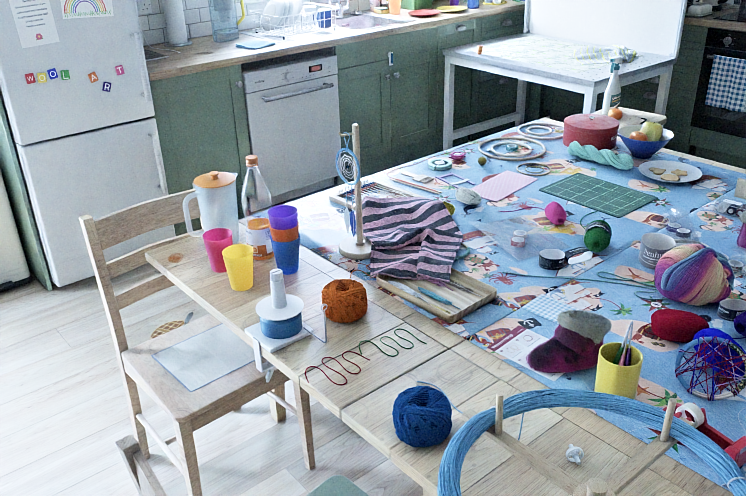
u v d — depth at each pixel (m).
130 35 3.073
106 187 3.233
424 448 1.269
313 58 3.864
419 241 1.978
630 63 3.832
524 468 1.219
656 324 1.521
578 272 1.815
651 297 1.698
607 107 3.317
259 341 1.564
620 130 2.570
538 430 1.302
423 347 1.544
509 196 2.263
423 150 4.747
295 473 2.238
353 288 1.641
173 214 2.124
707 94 4.131
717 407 1.342
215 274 1.862
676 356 1.487
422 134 4.596
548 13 4.506
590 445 1.264
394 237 1.976
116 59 3.068
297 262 1.850
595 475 1.200
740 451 1.169
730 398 1.364
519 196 2.261
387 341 1.568
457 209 2.184
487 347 1.534
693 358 1.480
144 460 1.128
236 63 3.513
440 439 1.263
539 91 5.107
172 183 3.551
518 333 1.578
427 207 2.099
